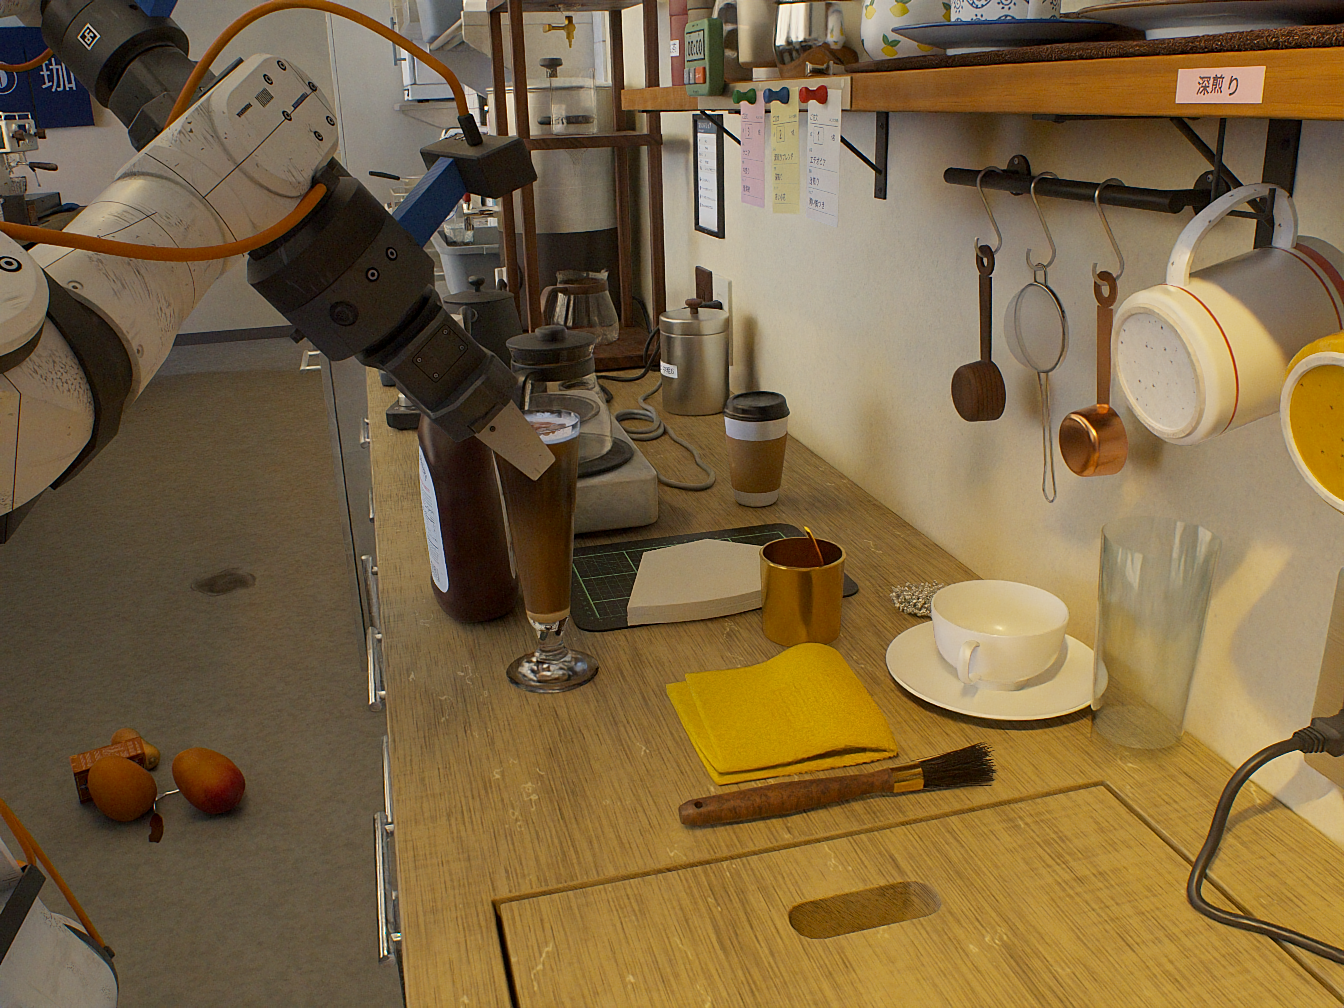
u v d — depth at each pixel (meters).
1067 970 0.529
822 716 0.712
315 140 0.601
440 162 0.686
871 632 0.871
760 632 0.876
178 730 2.426
